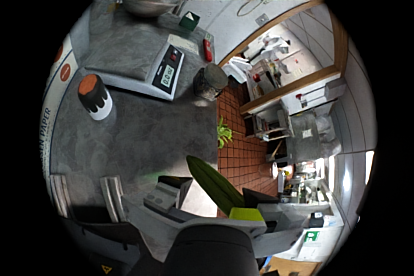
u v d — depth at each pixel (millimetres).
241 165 1674
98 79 68
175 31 261
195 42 314
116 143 127
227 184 123
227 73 1701
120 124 136
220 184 120
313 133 1321
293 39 1385
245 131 1963
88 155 84
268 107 1565
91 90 60
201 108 260
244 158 1767
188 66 263
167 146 188
